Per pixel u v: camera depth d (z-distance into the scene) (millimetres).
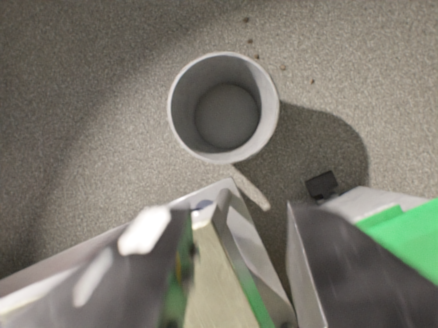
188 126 1096
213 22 1171
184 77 965
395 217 686
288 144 1177
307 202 1184
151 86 1199
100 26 1200
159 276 84
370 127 1154
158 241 98
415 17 1123
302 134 1172
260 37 1162
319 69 1155
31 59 1225
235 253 353
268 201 1194
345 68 1148
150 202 1225
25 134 1243
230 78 1115
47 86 1227
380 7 1129
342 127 1161
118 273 86
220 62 983
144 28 1189
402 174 1156
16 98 1238
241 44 1168
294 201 1187
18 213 1264
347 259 88
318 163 1174
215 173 1201
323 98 1159
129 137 1216
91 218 1244
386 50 1135
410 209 692
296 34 1153
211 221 301
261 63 1167
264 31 1160
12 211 1265
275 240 1200
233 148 1162
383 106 1147
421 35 1125
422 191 1154
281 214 1193
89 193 1239
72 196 1245
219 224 336
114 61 1204
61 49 1215
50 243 1262
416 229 669
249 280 363
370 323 68
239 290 301
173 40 1184
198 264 303
